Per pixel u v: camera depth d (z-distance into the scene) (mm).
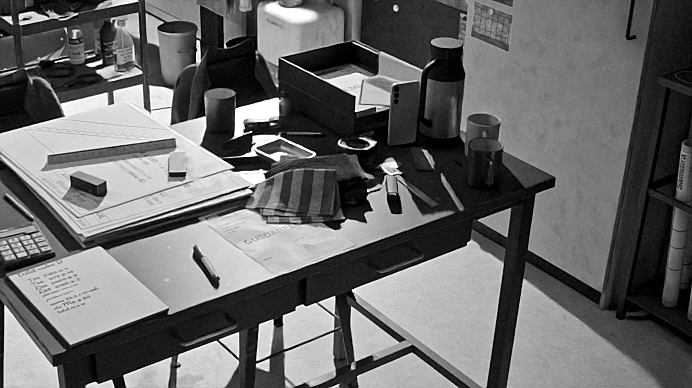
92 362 1975
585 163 3473
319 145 2601
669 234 3641
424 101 2508
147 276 2079
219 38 5559
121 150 2522
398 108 2544
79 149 2557
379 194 2365
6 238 2196
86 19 4134
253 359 3005
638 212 3364
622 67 3222
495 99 3767
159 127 2663
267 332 3558
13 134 2643
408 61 4665
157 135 2619
